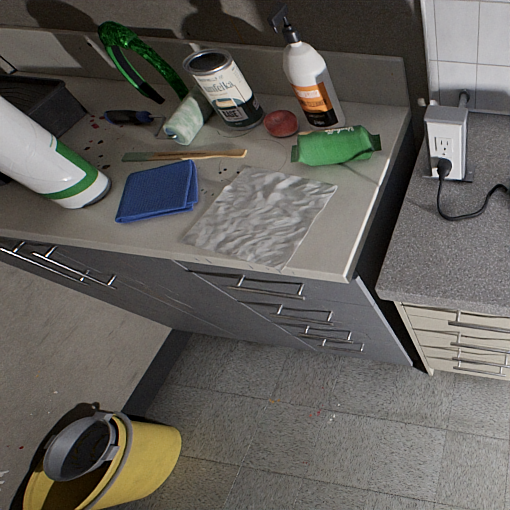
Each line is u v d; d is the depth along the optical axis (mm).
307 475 1194
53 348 988
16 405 925
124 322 1176
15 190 627
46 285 952
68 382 1037
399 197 788
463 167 601
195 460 1219
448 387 1345
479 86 688
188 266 666
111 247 577
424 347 945
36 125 521
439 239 568
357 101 755
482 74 665
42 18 708
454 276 531
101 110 747
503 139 695
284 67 590
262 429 1270
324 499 1159
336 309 774
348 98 752
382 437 1255
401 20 606
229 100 653
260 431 1266
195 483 1183
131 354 1216
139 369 1253
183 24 674
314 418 1288
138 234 575
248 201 610
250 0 615
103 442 1089
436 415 1292
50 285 960
